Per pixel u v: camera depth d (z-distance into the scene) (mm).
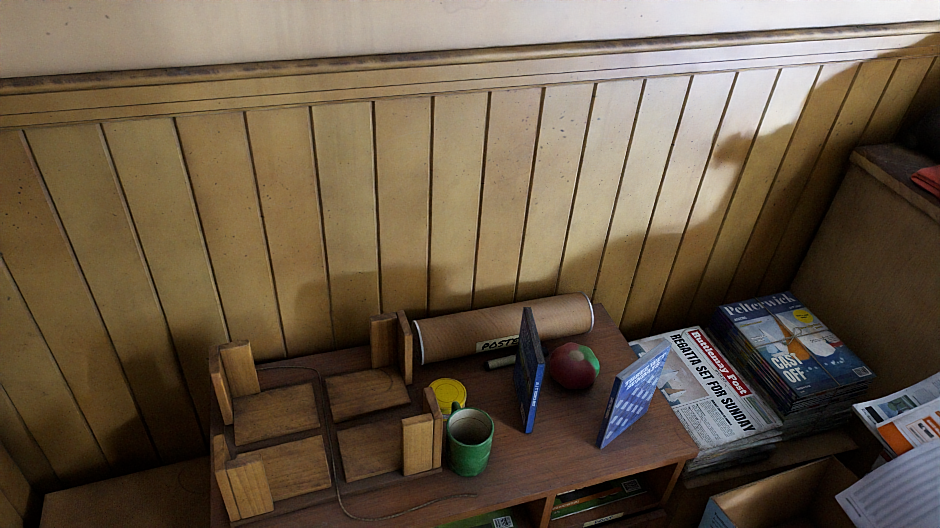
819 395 1302
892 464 1088
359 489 1057
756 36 1153
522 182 1210
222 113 958
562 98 1121
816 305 1585
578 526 1241
